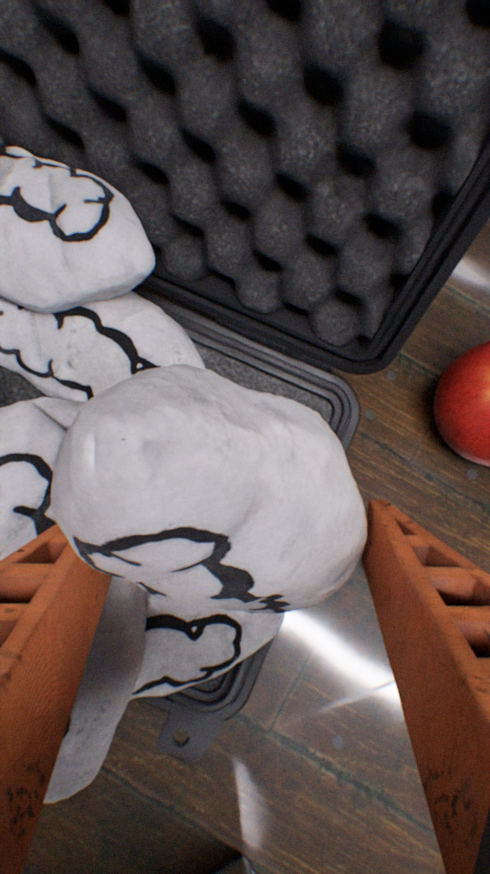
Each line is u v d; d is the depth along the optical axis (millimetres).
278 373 235
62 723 90
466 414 264
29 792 77
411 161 166
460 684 72
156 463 71
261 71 154
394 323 206
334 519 93
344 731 279
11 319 200
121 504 73
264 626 196
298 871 266
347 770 276
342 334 219
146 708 274
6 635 82
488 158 154
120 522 75
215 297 223
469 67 140
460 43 139
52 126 196
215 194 192
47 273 174
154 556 83
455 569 97
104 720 152
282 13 153
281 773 274
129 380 78
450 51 139
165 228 210
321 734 278
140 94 177
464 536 302
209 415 77
